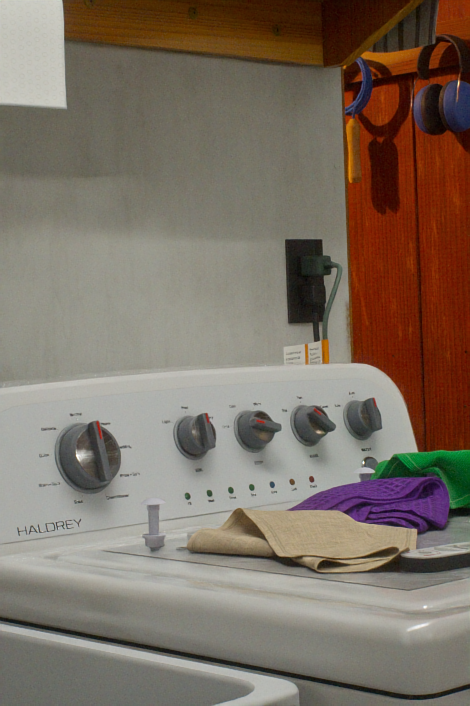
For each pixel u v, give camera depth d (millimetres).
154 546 1581
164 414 1810
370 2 2194
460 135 3234
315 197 2279
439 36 3177
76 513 1693
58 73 1704
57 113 1981
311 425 1921
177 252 2108
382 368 3408
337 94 2311
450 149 3254
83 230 2006
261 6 2186
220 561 1502
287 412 1934
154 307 2081
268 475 1883
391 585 1339
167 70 2099
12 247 1935
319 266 2225
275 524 1528
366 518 1648
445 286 3277
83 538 1690
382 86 3376
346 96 3451
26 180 1950
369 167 3412
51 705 1409
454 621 1218
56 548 1661
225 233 2164
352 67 3408
